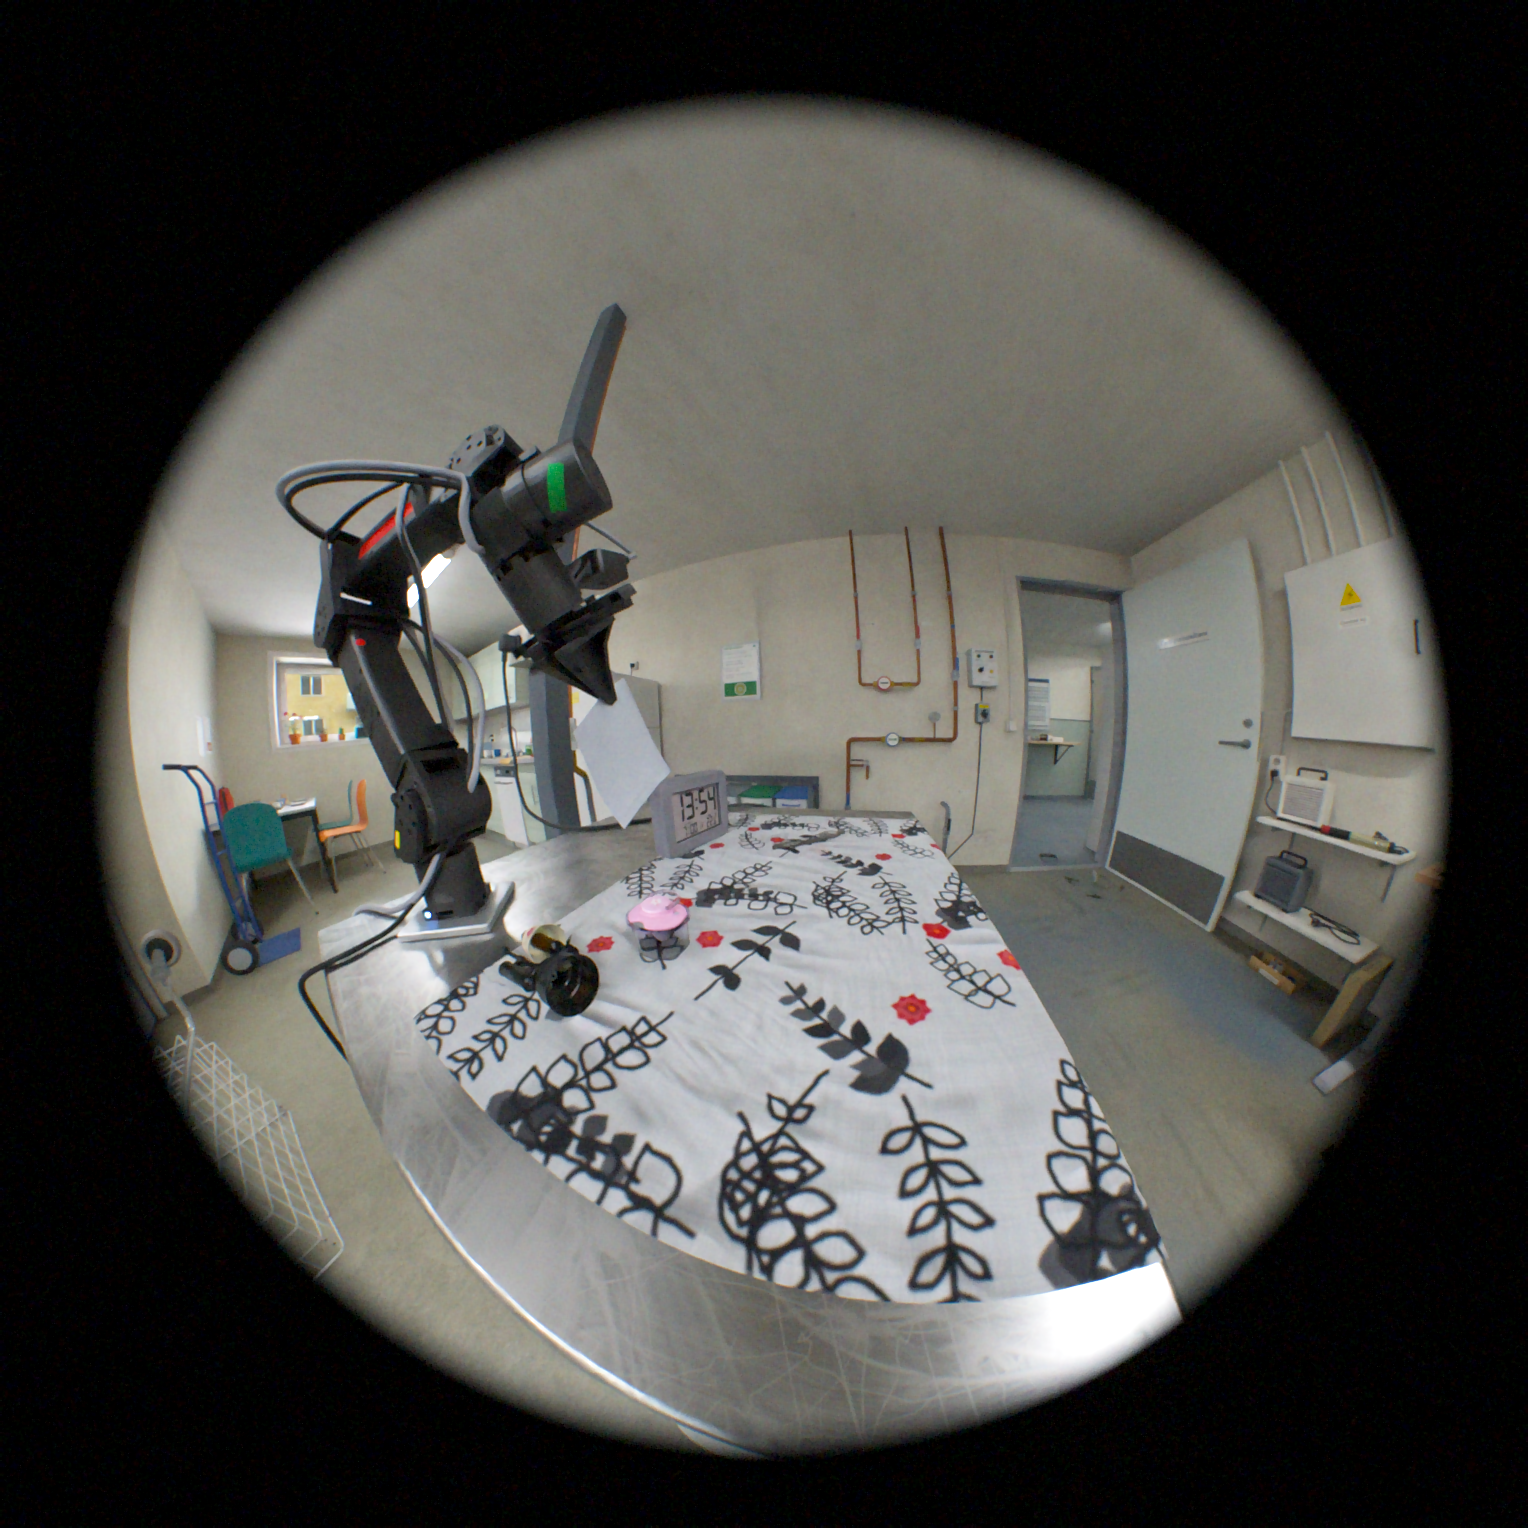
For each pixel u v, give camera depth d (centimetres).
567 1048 10.4
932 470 100.8
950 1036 11.1
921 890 26.2
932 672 171.4
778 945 20.1
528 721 273.9
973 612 157.0
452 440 49.9
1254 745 48.2
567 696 52.1
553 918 21.7
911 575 156.6
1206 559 53.5
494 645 233.9
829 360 53.3
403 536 11.1
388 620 16.8
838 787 199.4
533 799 201.8
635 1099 8.6
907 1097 8.5
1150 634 103.2
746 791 187.7
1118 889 122.9
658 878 30.6
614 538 26.1
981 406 59.4
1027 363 35.9
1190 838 83.5
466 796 18.6
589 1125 7.0
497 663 235.1
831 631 183.9
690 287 27.2
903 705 179.8
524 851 35.9
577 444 12.0
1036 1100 6.5
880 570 168.2
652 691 211.4
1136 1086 31.2
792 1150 6.9
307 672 115.9
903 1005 13.8
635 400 64.0
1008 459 80.9
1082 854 178.0
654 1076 9.9
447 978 12.4
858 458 100.8
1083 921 107.7
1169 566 83.0
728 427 83.9
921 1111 7.8
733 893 27.8
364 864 151.7
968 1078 8.7
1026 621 270.0
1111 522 91.3
